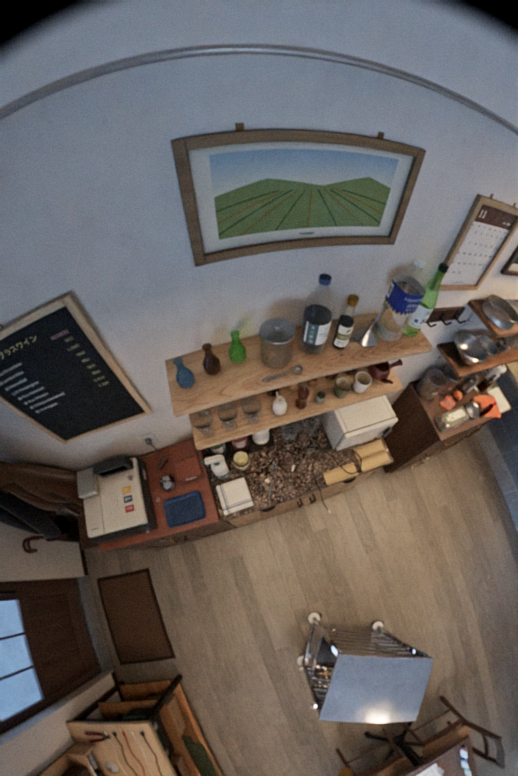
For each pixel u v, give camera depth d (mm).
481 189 456
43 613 1317
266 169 383
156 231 444
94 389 778
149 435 1185
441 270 620
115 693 1434
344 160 385
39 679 964
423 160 390
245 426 1035
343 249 627
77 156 242
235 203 438
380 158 383
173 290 599
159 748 866
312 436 1448
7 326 442
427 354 1353
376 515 2162
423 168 410
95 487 1105
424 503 2197
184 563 1992
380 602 1883
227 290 659
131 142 262
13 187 224
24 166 206
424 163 397
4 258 323
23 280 388
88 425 930
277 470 1374
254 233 519
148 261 501
